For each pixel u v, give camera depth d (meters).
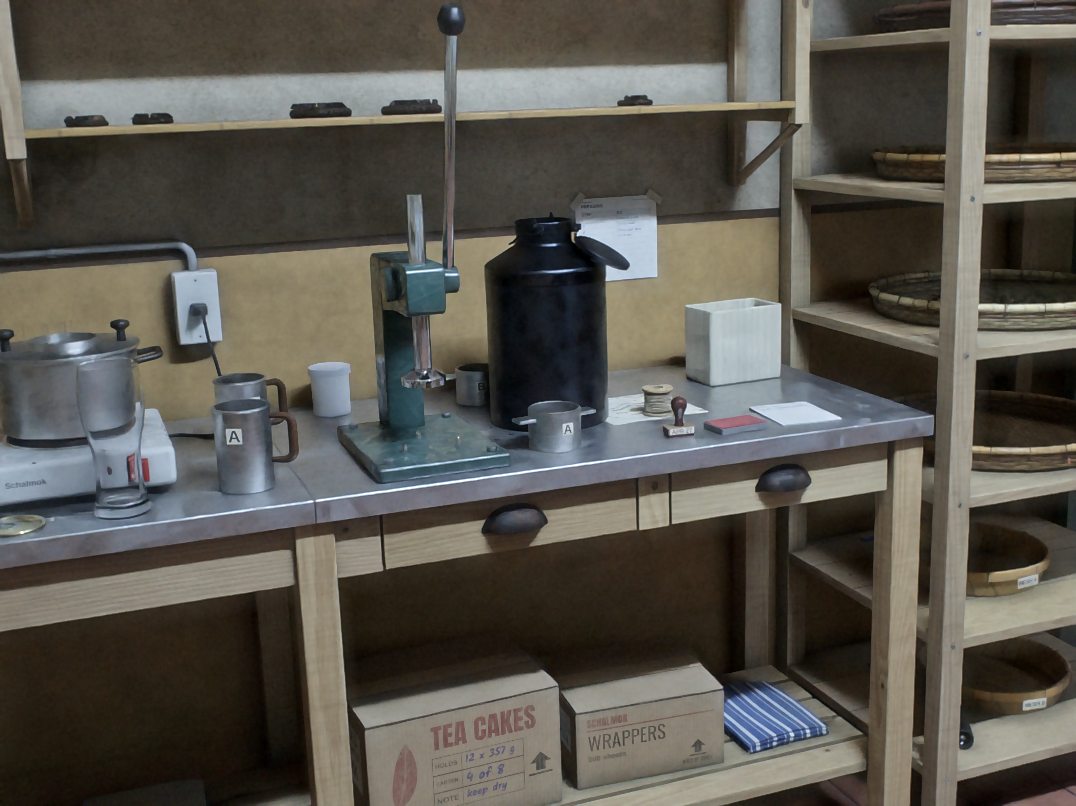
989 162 2.227
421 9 2.285
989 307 2.278
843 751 2.364
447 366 2.435
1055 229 2.878
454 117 1.869
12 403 1.821
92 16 2.099
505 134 2.385
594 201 2.470
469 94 2.347
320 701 1.869
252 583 1.809
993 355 2.180
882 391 2.798
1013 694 2.511
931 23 2.251
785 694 2.545
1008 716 2.534
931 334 2.292
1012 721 2.514
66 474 1.780
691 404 2.263
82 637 2.293
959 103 2.069
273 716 2.376
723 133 2.542
